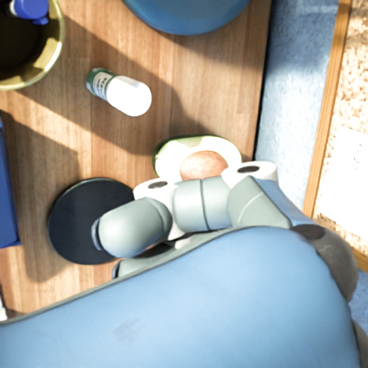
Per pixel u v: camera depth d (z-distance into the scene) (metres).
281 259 0.102
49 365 0.079
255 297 0.094
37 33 0.335
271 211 0.138
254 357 0.091
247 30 0.433
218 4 0.378
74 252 0.421
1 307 0.409
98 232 0.179
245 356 0.090
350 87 0.362
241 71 0.448
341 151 0.379
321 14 0.391
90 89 0.364
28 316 0.091
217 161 0.406
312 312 0.099
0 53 0.327
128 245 0.170
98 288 0.098
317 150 0.402
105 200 0.417
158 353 0.084
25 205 0.387
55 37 0.271
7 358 0.079
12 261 0.401
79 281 0.446
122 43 0.376
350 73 0.360
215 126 0.457
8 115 0.351
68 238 0.412
